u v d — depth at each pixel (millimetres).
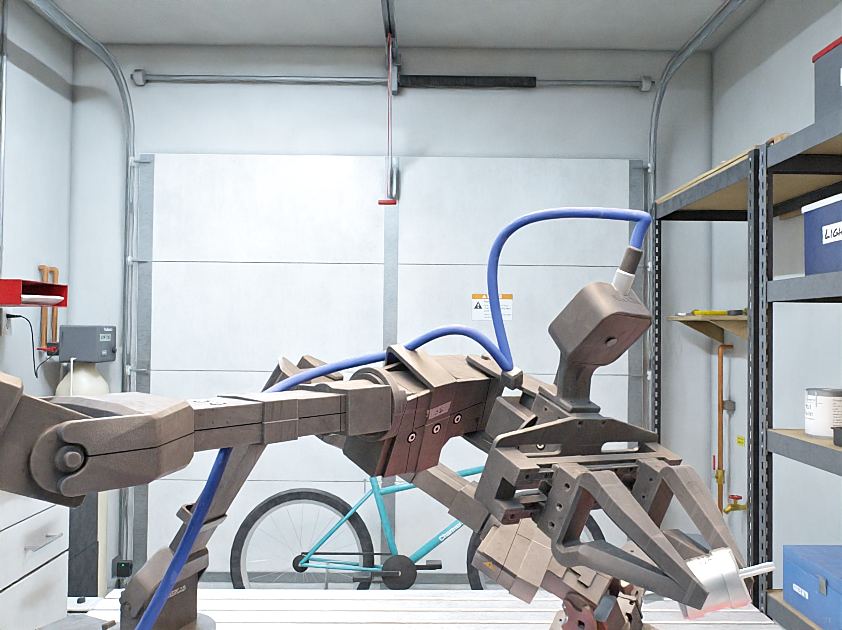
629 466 432
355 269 3509
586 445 437
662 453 463
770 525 2046
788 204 2777
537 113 3581
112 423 273
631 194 3527
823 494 2565
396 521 3489
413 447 458
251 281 3505
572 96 3584
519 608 1130
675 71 3590
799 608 1871
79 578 2929
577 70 3587
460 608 1128
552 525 390
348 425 399
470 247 3515
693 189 2576
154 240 3506
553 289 3514
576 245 3519
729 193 2641
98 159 3562
